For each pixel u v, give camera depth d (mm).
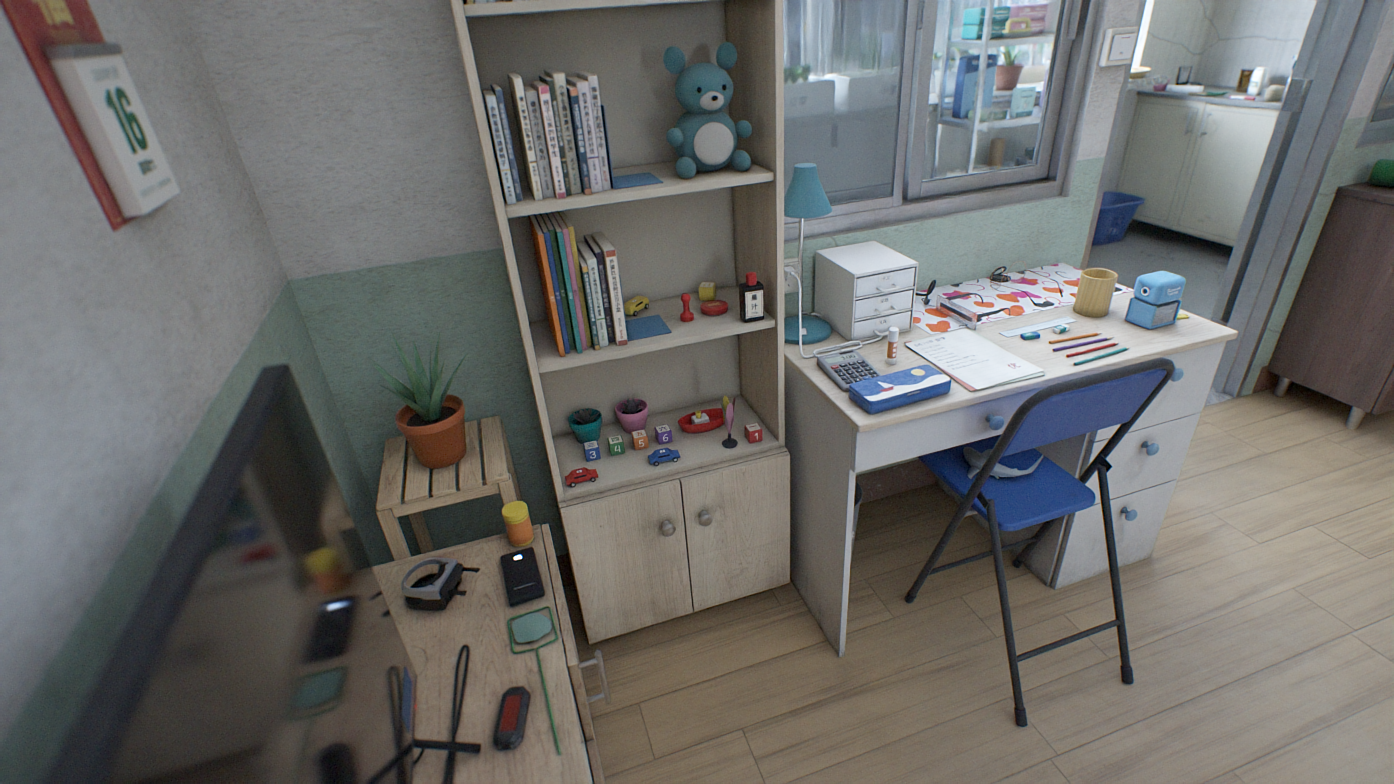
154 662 425
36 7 723
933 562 1690
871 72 1609
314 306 1426
